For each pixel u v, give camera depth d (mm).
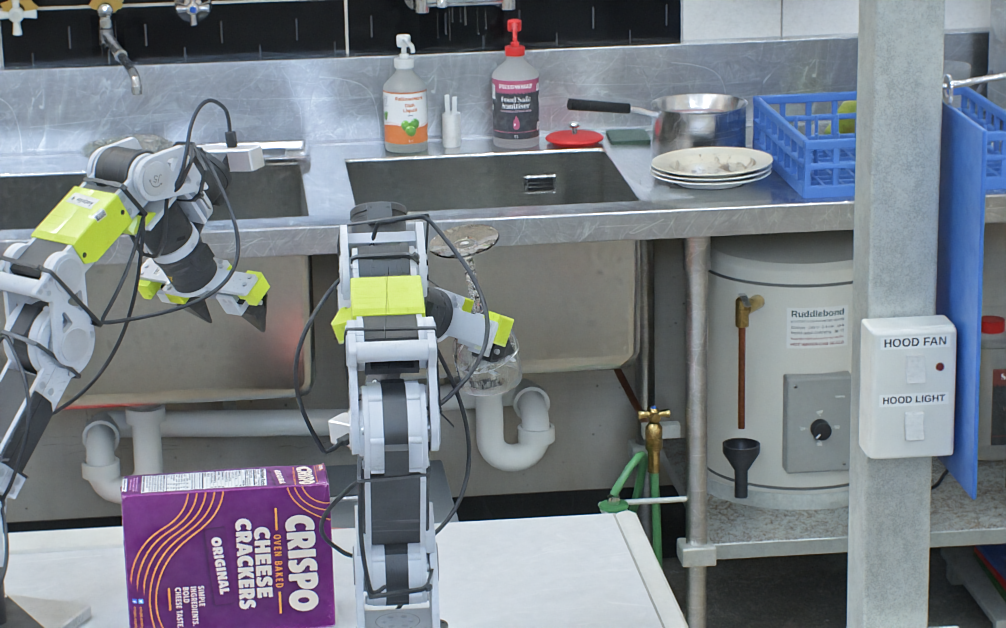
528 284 4438
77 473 5094
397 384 2344
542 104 4942
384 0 4897
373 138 4919
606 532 2965
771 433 4705
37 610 2743
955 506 4716
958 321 2235
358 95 4899
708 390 4796
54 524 5113
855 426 2322
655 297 5122
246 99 4879
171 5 4857
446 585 2821
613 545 2926
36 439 2700
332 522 4552
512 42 4811
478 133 4943
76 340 2709
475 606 2763
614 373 5156
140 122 4869
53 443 5072
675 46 4939
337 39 4907
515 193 4825
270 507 2666
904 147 2217
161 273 2913
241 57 4897
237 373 4427
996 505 4717
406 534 2448
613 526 2983
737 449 4638
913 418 2234
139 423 4659
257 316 2894
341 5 4890
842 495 4713
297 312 4408
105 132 4867
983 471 4892
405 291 2413
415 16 4911
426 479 2394
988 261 5175
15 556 2931
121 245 4253
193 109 4873
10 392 2706
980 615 4962
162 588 2679
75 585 2844
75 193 2759
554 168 4820
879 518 2308
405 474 2336
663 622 2712
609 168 4756
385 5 4900
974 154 2161
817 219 4368
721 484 4766
